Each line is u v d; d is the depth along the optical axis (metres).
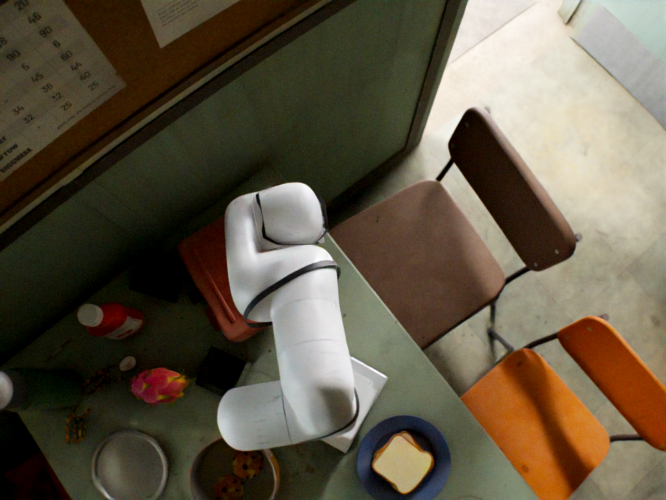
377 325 1.147
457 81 2.087
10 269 0.883
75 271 1.057
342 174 1.721
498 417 1.380
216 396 1.116
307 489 1.074
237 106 0.962
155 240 1.191
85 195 0.859
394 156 1.922
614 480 1.754
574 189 1.987
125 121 0.755
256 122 1.060
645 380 1.054
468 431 1.097
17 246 0.844
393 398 1.114
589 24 1.990
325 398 0.565
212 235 1.104
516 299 1.898
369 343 1.139
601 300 1.894
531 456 1.356
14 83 0.561
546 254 1.184
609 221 1.959
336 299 0.636
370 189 1.989
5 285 0.912
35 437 1.095
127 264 1.202
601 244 1.940
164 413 1.108
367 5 0.954
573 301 1.894
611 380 1.158
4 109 0.581
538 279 1.913
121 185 0.918
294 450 1.092
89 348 1.138
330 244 1.186
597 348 1.130
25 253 0.877
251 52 0.846
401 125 1.696
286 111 1.105
